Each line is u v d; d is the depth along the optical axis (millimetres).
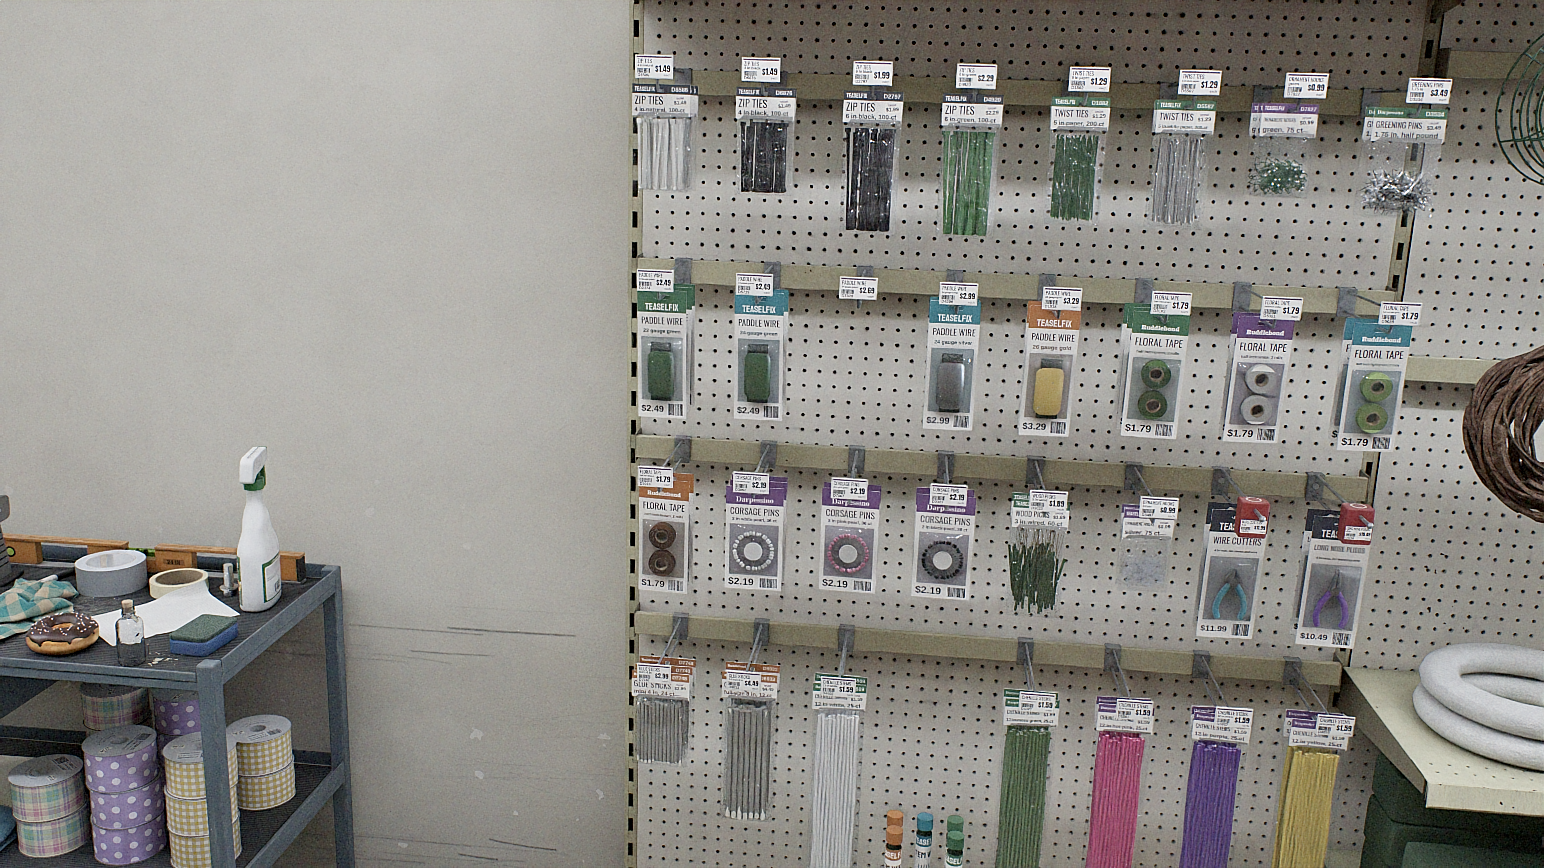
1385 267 2093
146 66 2314
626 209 2276
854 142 1943
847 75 2078
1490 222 2060
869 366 2225
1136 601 2266
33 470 2522
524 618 2476
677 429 2289
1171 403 1973
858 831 2427
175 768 2148
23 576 2413
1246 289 2052
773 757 2412
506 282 2330
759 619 2315
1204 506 2215
